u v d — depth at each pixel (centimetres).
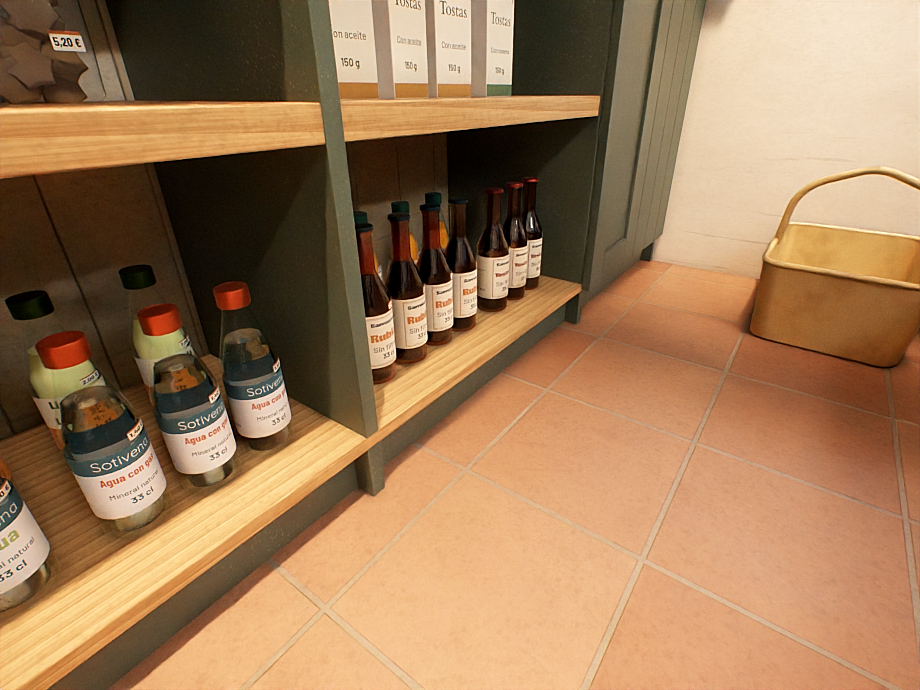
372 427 58.5
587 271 102.5
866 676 43.3
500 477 65.8
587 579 52.0
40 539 39.5
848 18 104.5
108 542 44.8
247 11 42.1
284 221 50.9
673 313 113.9
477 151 106.6
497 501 61.9
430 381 69.3
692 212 137.7
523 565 53.6
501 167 104.6
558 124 93.6
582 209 97.4
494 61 73.5
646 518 59.4
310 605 49.5
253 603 49.7
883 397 82.4
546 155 97.5
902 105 104.7
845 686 42.5
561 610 48.9
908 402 81.1
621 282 132.4
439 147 108.9
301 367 60.8
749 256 133.4
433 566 53.5
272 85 43.8
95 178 58.9
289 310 57.2
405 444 70.6
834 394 83.3
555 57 89.2
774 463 68.0
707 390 84.6
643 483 64.7
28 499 49.6
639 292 125.8
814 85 111.9
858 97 108.3
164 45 51.6
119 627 38.8
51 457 55.3
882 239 112.7
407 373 71.3
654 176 121.3
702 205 135.5
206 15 45.6
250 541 51.4
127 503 43.3
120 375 67.2
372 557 54.6
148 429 59.8
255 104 36.8
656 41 97.1
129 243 63.7
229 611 49.0
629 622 47.8
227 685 42.9
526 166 101.0
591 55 85.4
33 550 38.6
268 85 44.1
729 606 49.2
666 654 45.0
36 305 46.0
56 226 57.1
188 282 71.4
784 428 75.0
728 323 108.8
